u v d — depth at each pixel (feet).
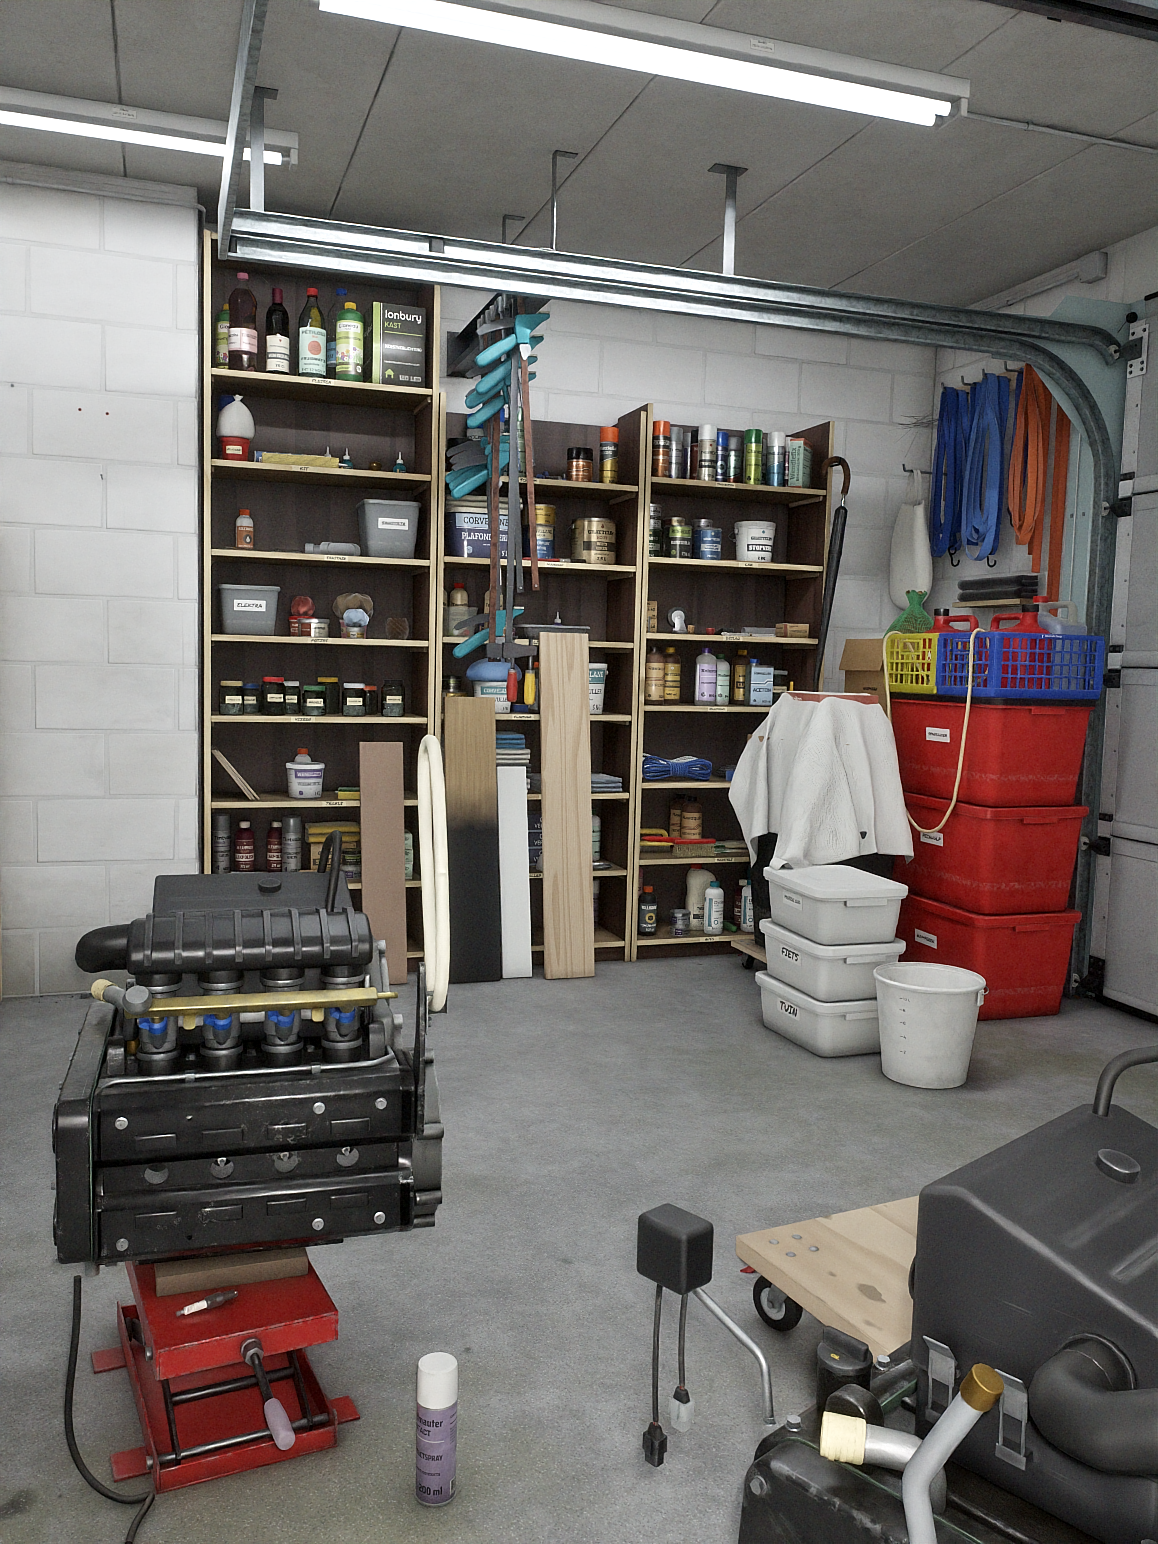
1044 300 13.893
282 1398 5.682
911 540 15.249
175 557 12.225
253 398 13.209
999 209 12.009
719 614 15.170
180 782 12.434
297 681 13.307
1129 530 12.450
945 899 12.592
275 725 13.596
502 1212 7.680
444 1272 6.912
